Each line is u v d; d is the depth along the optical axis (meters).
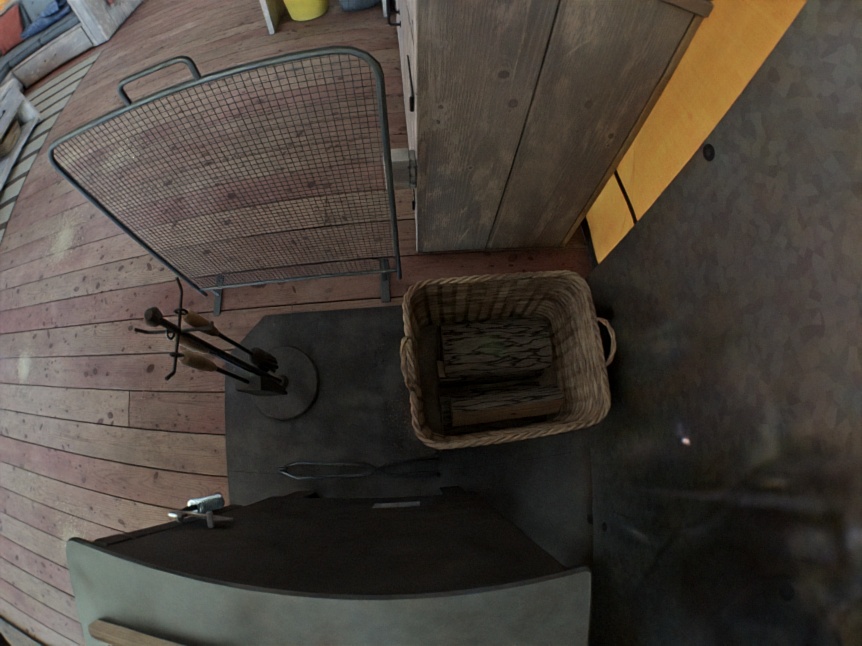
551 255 1.072
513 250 1.081
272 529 0.442
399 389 0.961
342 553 0.350
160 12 1.827
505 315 0.987
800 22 0.149
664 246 0.530
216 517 0.422
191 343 0.538
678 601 0.399
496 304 0.918
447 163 0.711
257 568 0.280
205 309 1.037
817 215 0.214
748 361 0.346
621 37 0.390
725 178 0.353
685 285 0.484
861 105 0.123
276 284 1.055
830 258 0.205
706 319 0.436
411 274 1.058
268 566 0.289
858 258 0.169
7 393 0.940
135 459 0.895
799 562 0.196
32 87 1.772
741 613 0.255
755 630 0.218
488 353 0.859
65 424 0.916
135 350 1.000
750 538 0.289
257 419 0.938
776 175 0.262
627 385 0.685
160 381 0.971
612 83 0.485
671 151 0.597
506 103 0.555
